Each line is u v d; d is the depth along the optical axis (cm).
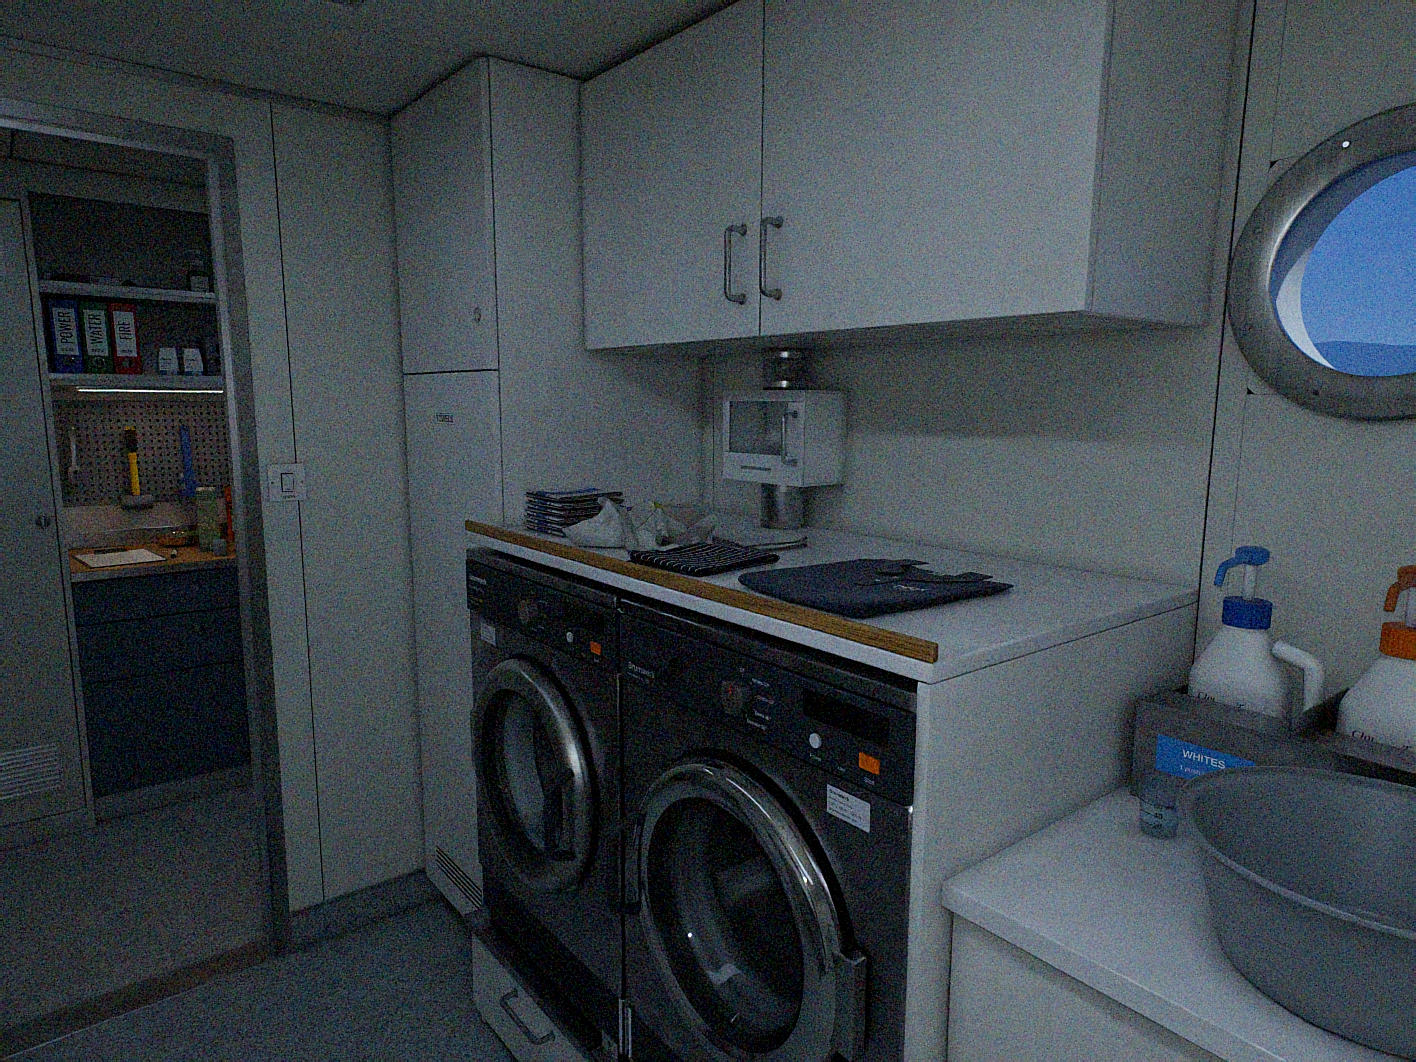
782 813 114.2
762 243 149.2
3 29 175.0
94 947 237.2
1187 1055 83.9
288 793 229.3
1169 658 133.3
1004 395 160.0
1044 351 153.2
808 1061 111.2
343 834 239.6
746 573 135.9
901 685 100.3
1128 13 108.4
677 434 224.7
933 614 118.6
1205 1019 80.3
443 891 244.0
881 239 134.6
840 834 108.9
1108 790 125.9
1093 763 122.2
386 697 242.3
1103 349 145.1
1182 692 131.6
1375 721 110.7
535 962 182.9
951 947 105.3
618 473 215.0
